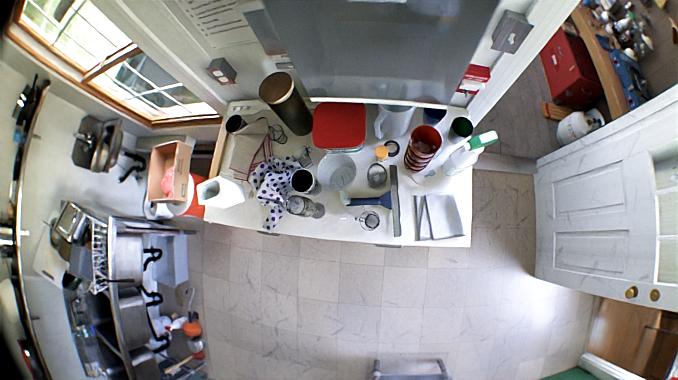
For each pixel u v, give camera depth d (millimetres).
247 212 782
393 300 1530
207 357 1349
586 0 1132
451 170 737
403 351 1450
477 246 1610
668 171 811
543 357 1410
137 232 918
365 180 812
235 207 784
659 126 550
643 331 1368
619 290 725
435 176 819
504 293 1540
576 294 1523
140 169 1207
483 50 551
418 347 1458
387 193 787
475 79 632
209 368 1323
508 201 1676
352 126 739
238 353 1388
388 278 1560
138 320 773
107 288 635
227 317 1451
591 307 1490
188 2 332
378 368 1283
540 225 1572
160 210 1410
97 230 651
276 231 772
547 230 1476
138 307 808
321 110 749
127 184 1205
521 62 545
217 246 1564
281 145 832
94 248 606
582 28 1203
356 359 1430
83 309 517
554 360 1396
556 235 1378
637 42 981
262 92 574
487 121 1800
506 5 383
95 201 851
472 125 1000
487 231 1631
